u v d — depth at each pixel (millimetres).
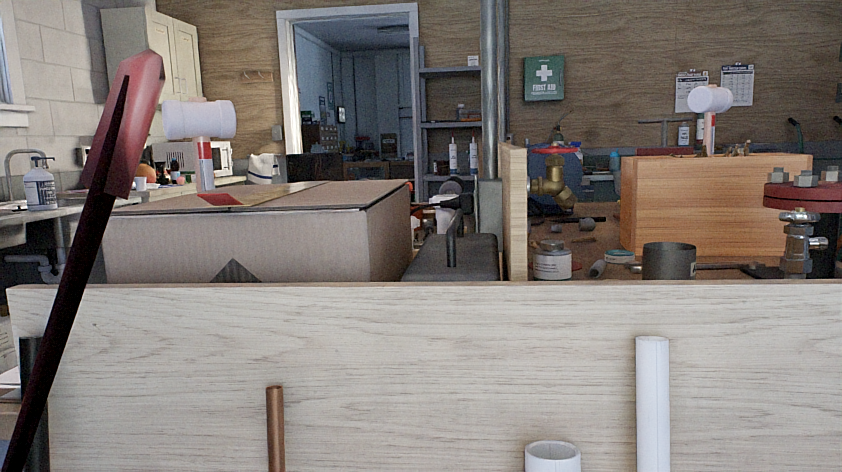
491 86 801
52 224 2629
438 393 535
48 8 3256
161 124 4371
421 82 4178
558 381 521
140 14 3640
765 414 507
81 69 3517
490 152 816
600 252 1233
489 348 523
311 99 8144
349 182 822
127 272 592
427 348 529
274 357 546
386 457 551
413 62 4183
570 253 964
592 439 527
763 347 498
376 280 591
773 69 3963
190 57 4203
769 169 1121
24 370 546
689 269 891
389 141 9760
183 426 568
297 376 547
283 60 4276
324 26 7628
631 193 1182
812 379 498
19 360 574
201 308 545
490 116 808
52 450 588
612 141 4150
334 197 621
